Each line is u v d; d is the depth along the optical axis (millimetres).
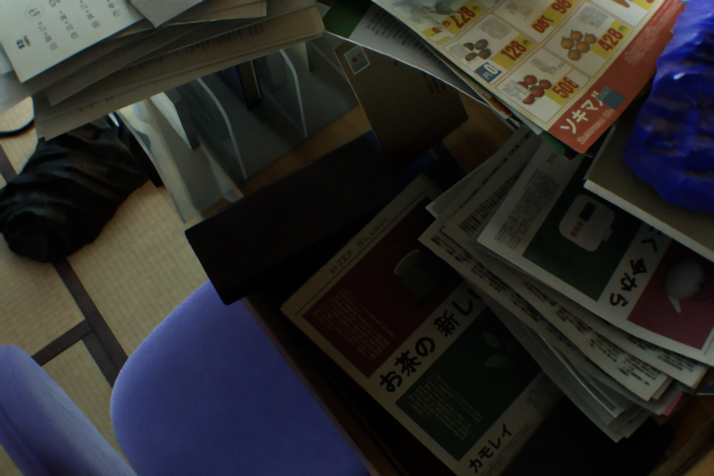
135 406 1157
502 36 868
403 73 962
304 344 927
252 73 996
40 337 1686
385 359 877
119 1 857
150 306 1704
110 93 851
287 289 951
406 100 973
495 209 877
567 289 835
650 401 786
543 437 851
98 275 1735
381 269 907
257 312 981
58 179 1730
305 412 1149
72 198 1739
